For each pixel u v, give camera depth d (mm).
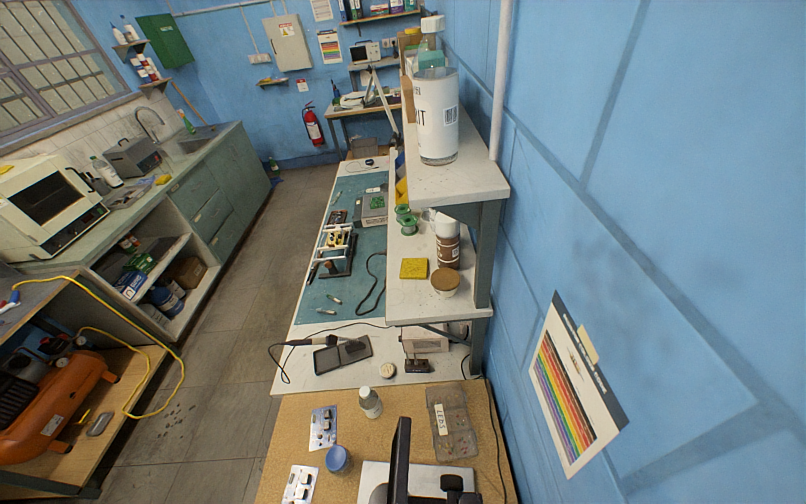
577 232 294
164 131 2771
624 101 211
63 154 1948
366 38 3111
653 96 186
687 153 167
